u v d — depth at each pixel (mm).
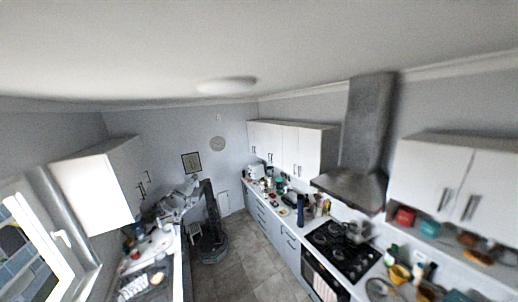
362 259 1434
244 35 351
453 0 280
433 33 432
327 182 1418
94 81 668
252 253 2516
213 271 2286
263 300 1898
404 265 1361
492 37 510
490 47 637
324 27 344
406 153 940
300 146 1788
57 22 252
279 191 2629
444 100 967
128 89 938
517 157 627
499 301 941
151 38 330
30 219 967
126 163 1564
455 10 316
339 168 1454
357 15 305
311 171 1715
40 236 1004
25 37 288
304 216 2039
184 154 2627
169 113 2398
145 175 2106
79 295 1120
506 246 846
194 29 308
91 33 292
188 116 2543
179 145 2577
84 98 1176
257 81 1034
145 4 227
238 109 2950
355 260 1430
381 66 859
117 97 1277
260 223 2751
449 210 830
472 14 340
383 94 1092
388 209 1141
